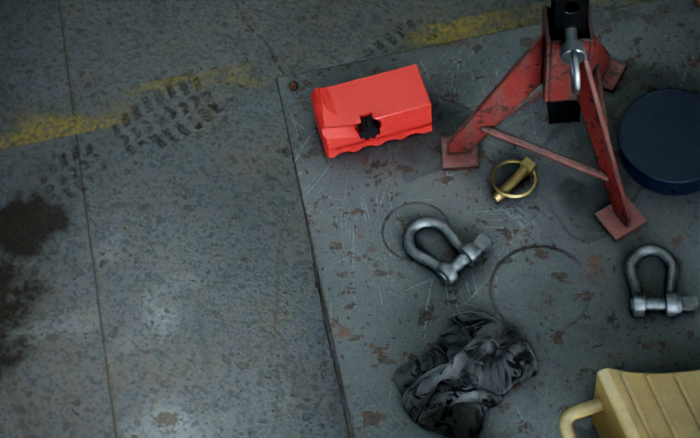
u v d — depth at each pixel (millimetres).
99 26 2386
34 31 2390
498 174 1588
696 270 1517
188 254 2173
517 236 1550
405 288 1530
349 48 2331
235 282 2146
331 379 2062
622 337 1487
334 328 1514
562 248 1540
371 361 1494
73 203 2229
